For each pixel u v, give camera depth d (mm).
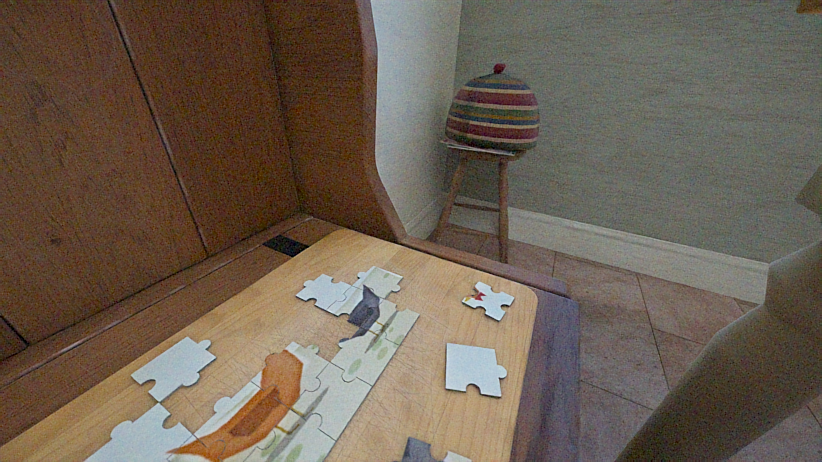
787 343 194
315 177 457
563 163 1101
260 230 447
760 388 207
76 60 239
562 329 295
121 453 181
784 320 195
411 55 823
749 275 965
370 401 217
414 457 185
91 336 272
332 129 399
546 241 1249
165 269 341
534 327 296
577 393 237
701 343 835
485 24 1025
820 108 753
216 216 379
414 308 303
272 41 382
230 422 199
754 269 952
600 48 908
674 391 271
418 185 1114
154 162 305
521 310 305
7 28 206
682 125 896
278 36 374
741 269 970
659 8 812
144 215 309
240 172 393
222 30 329
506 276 371
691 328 883
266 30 374
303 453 185
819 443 610
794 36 723
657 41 842
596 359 779
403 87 830
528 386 241
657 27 830
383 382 231
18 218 233
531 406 226
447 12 951
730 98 823
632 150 983
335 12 324
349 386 225
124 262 304
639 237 1081
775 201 870
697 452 254
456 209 1391
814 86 742
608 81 934
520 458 195
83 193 263
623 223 1093
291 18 354
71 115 244
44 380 232
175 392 219
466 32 1063
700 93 847
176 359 240
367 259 377
